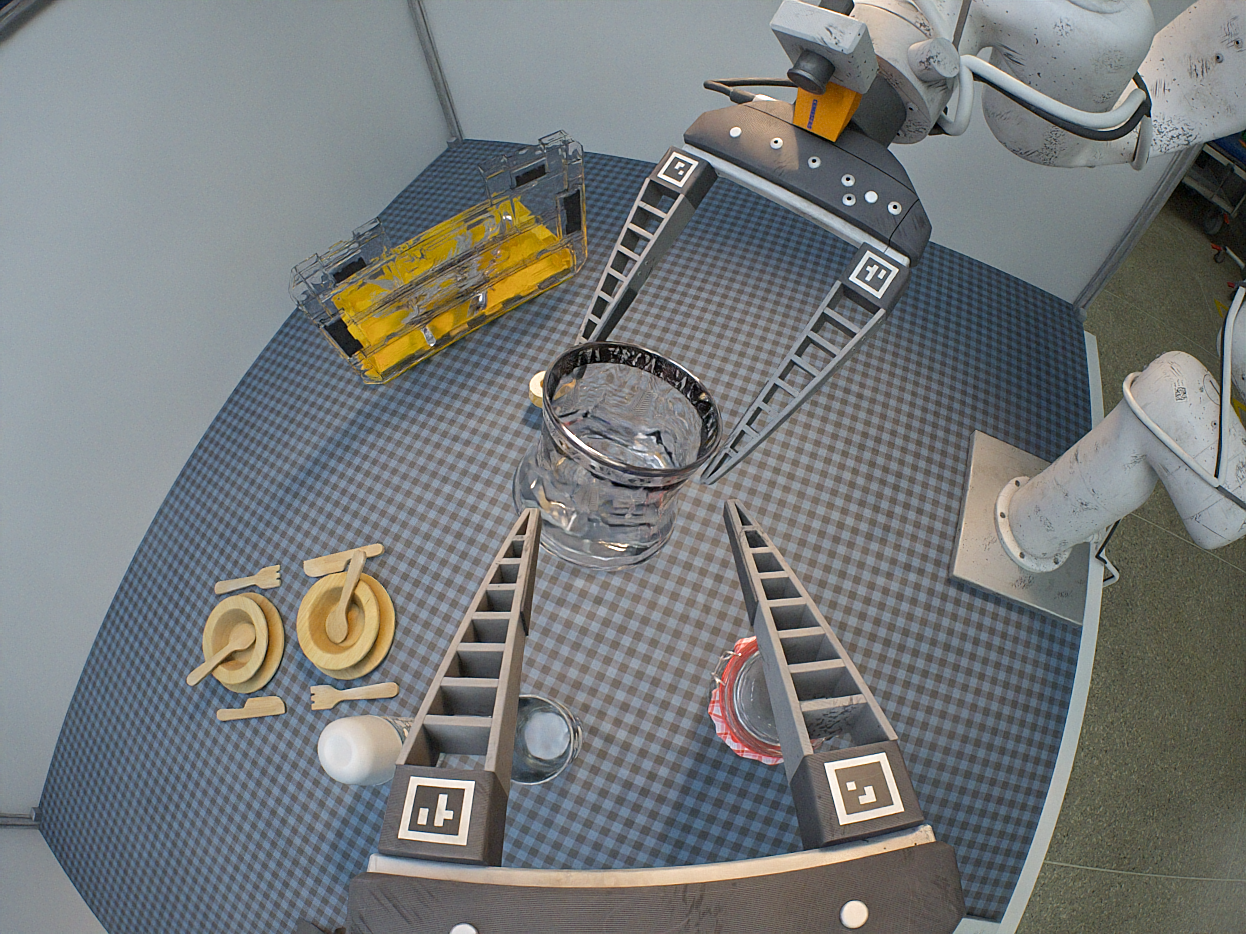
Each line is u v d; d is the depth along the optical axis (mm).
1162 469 306
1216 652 1001
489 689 132
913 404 645
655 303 747
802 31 149
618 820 473
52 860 406
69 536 522
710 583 573
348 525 638
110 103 371
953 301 717
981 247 730
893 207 191
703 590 570
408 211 911
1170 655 1042
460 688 132
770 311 727
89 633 575
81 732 519
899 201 191
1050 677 477
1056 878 853
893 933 69
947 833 424
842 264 760
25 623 457
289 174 694
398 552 617
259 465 692
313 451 692
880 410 645
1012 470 575
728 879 84
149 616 600
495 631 156
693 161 236
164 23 373
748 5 567
